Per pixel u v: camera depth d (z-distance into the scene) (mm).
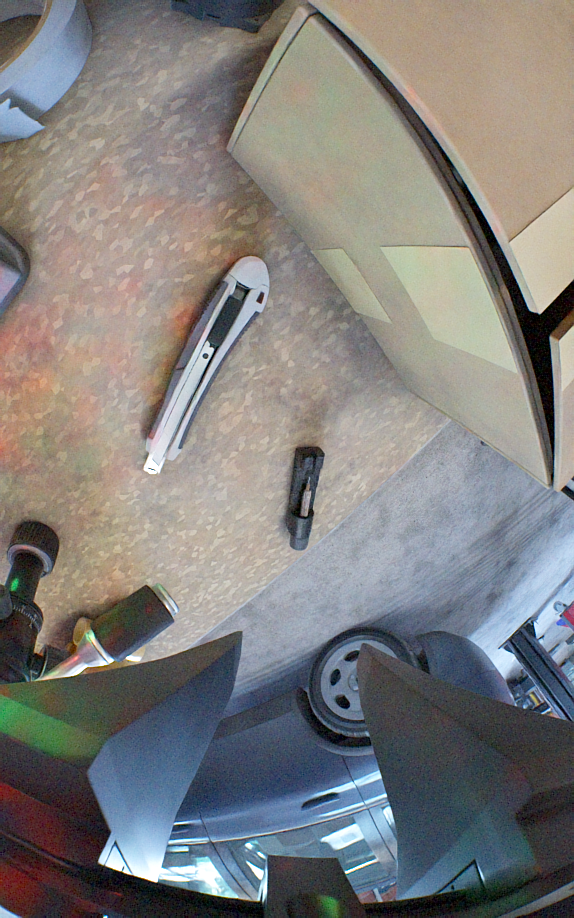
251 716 1794
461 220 74
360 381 238
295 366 221
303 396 232
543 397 169
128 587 272
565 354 81
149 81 116
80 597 264
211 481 244
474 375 137
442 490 1610
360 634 1898
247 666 1929
